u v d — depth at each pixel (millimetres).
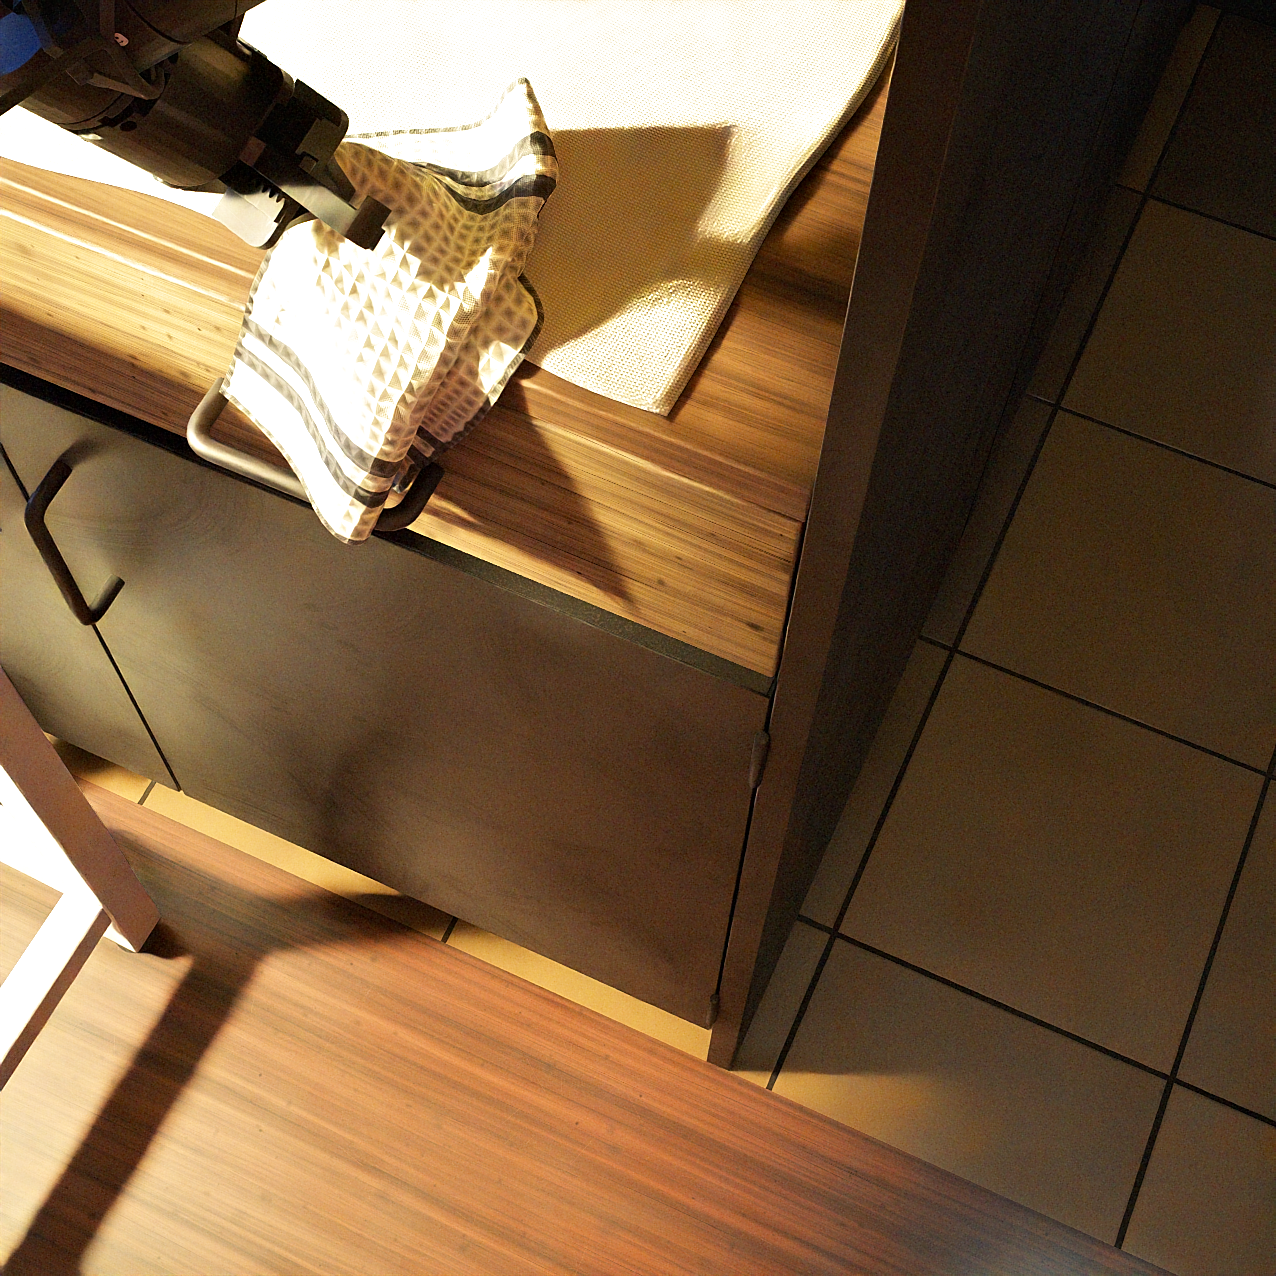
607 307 800
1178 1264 1485
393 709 1177
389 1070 1548
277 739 1330
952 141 568
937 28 528
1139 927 1616
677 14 882
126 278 856
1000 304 1046
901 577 1157
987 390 1250
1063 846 1650
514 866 1338
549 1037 1563
